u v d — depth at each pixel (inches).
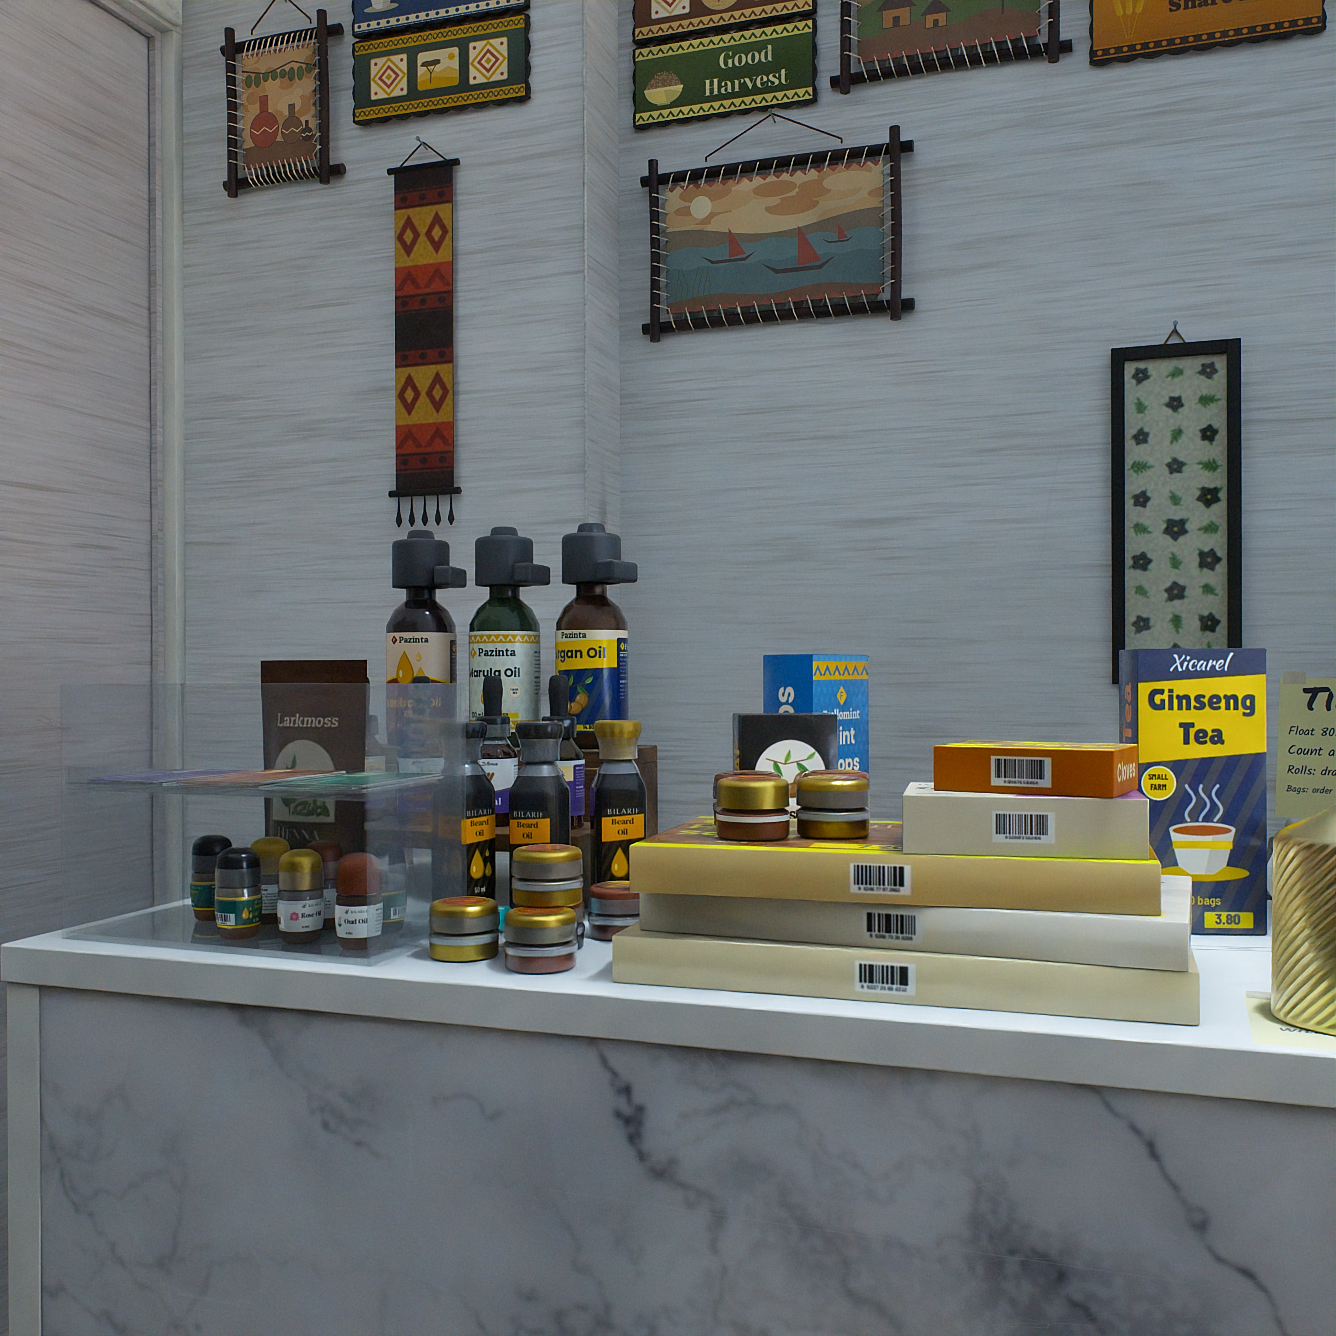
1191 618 63.56
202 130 76.66
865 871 24.45
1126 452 64.52
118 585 74.05
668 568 72.67
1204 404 63.35
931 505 67.91
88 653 71.89
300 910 28.74
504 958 28.16
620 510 73.60
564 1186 25.45
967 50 67.21
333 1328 27.18
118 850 73.98
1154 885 23.03
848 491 69.33
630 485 73.40
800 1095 23.89
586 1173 25.29
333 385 73.79
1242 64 62.95
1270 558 62.63
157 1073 28.63
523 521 69.94
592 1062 25.24
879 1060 23.25
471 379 70.93
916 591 68.18
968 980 23.76
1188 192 63.77
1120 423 64.31
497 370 70.41
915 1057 23.04
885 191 68.63
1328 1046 21.28
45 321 69.11
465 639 71.11
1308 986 22.20
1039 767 23.98
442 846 32.26
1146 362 64.21
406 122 72.18
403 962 27.81
